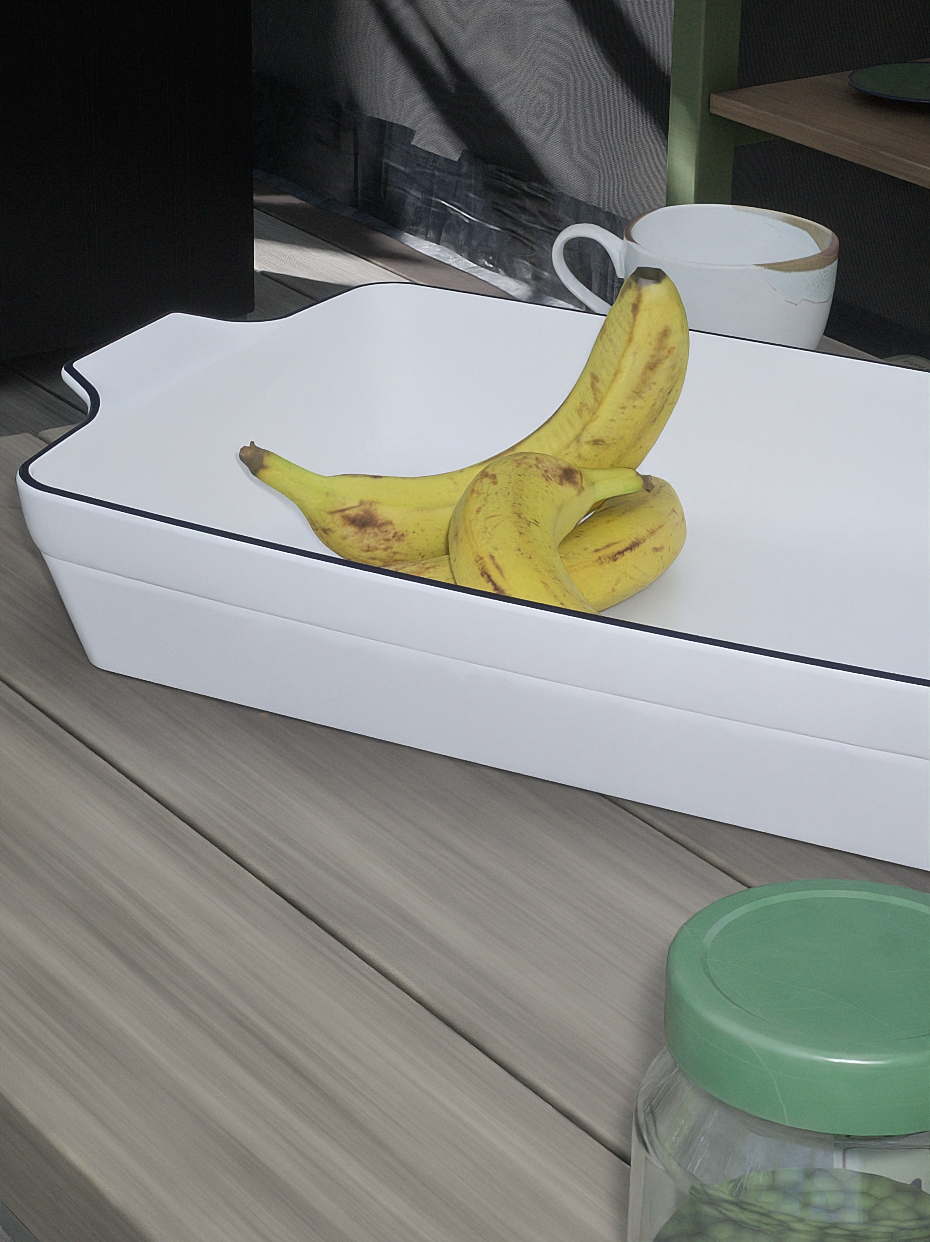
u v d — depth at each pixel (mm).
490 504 963
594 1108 760
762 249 1270
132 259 3622
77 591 970
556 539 976
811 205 3519
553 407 1124
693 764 886
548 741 908
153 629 962
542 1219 717
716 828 895
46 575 1056
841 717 849
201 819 895
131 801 905
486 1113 757
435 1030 792
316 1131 749
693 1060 573
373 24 4177
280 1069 774
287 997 806
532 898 856
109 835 886
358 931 838
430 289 1140
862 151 2699
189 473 1048
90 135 3535
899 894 608
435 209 4130
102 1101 759
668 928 842
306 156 4358
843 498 1080
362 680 928
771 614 1026
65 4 3462
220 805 904
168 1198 722
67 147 3524
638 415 1019
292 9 4361
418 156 4146
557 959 826
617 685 878
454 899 855
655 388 1013
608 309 1250
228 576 928
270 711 959
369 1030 791
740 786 884
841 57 3432
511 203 3991
